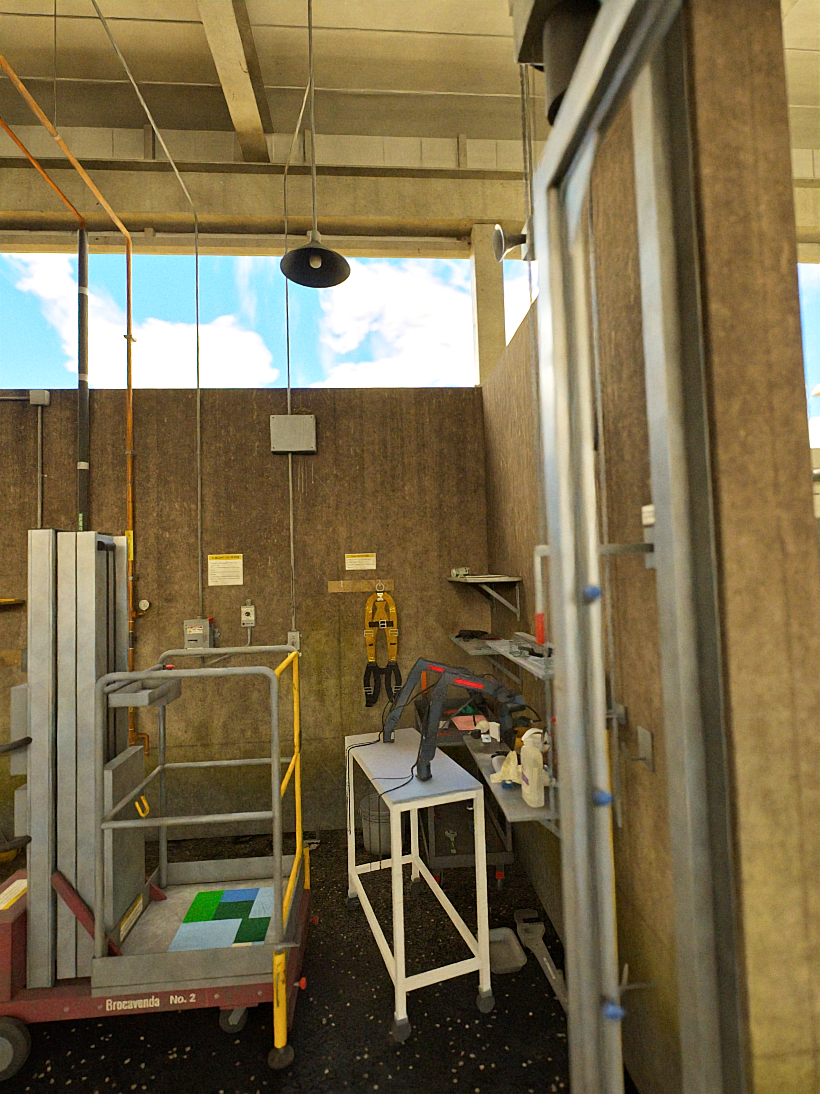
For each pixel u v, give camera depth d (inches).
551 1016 80.32
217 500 142.78
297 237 157.95
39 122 152.92
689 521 53.39
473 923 101.94
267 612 142.27
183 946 81.57
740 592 49.12
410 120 156.01
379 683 141.53
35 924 78.82
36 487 139.56
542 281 46.03
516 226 156.77
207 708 139.93
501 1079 70.65
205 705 139.93
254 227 153.69
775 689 48.91
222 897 93.72
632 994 69.23
